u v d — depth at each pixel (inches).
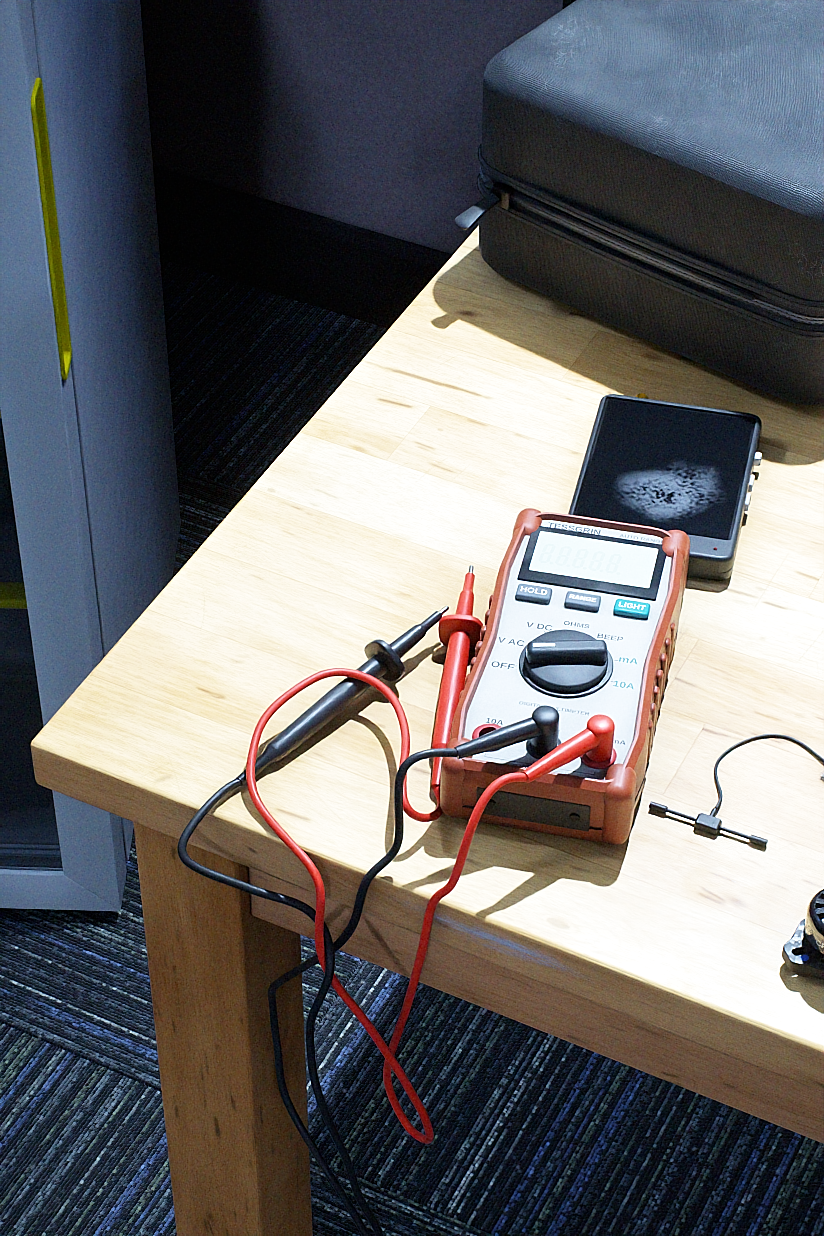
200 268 100.92
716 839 40.23
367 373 49.02
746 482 45.79
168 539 85.27
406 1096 71.73
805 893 39.42
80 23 64.00
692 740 41.83
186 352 97.07
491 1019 73.74
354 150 94.16
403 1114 44.41
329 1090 71.86
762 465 47.06
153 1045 72.98
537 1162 70.12
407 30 89.65
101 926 76.21
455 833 40.29
